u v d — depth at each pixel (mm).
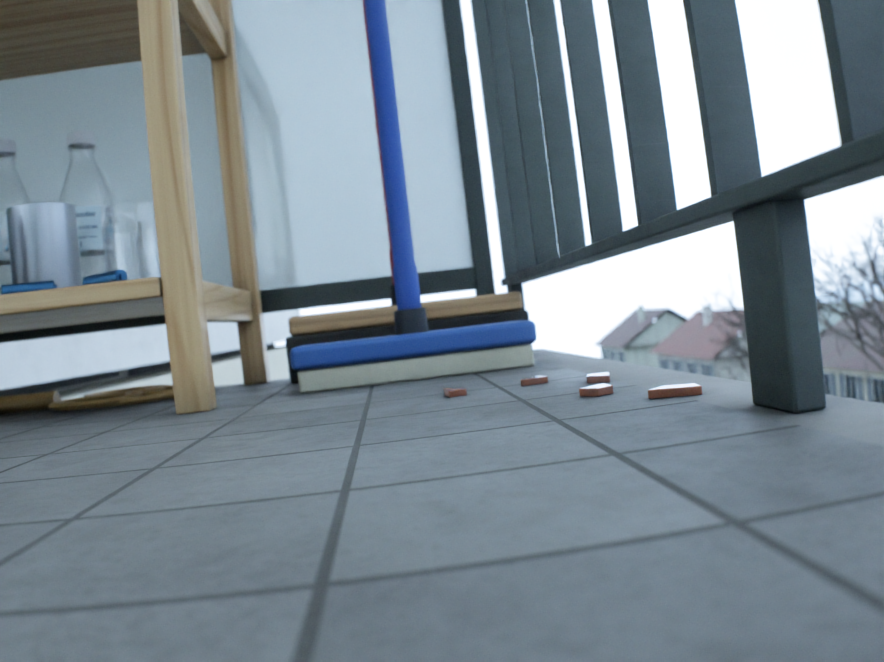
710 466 237
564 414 392
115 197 994
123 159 995
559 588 150
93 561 205
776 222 306
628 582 148
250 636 142
